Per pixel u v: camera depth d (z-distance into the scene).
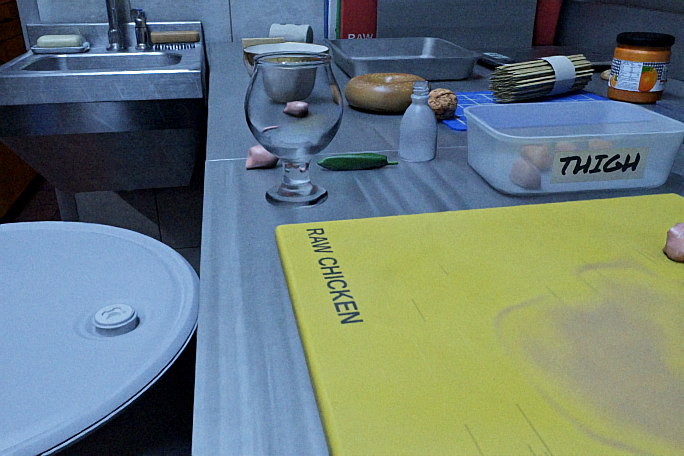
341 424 0.223
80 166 1.116
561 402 0.234
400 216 0.398
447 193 0.475
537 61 0.749
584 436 0.217
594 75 0.934
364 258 0.343
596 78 0.912
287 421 0.244
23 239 0.748
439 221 0.391
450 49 0.995
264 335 0.299
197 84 1.025
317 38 1.334
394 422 0.224
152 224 1.437
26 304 0.610
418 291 0.310
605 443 0.214
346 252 0.350
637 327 0.279
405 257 0.345
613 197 0.468
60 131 1.017
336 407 0.231
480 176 0.512
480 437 0.217
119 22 1.247
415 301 0.301
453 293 0.308
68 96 0.995
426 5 1.083
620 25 1.020
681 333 0.276
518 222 0.390
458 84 0.869
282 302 0.327
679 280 0.321
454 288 0.313
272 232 0.409
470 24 1.112
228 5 1.273
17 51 2.759
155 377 0.514
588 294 0.308
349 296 0.305
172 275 0.669
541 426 0.222
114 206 1.402
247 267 0.363
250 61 0.678
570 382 0.243
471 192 0.477
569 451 0.211
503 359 0.258
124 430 0.510
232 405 0.253
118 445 0.506
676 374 0.248
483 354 0.262
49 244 0.736
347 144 0.596
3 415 0.463
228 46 1.215
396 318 0.287
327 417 0.228
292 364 0.278
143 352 0.538
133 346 0.545
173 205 1.427
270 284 0.345
